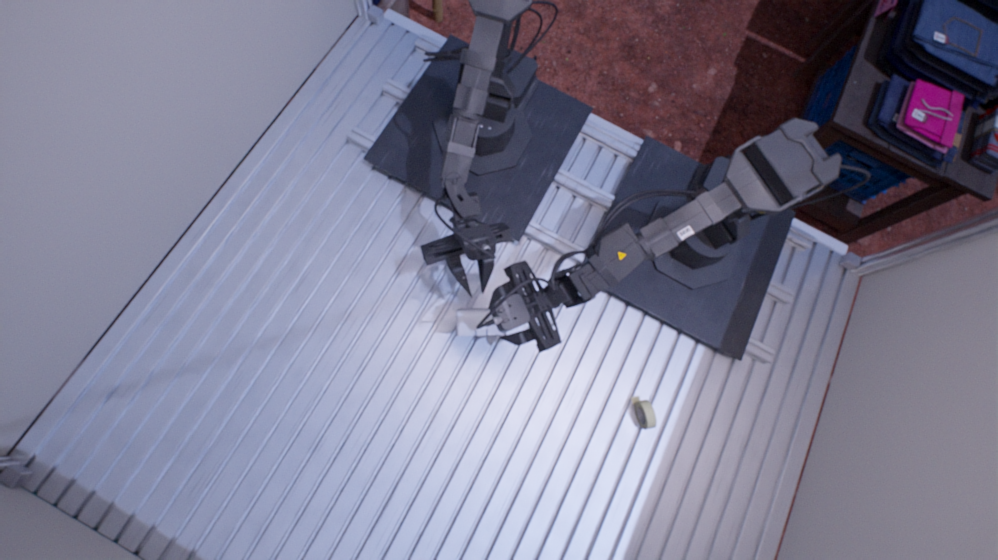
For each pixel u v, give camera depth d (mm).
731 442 1021
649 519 976
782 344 1092
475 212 806
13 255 718
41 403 907
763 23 2465
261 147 1101
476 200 813
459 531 927
